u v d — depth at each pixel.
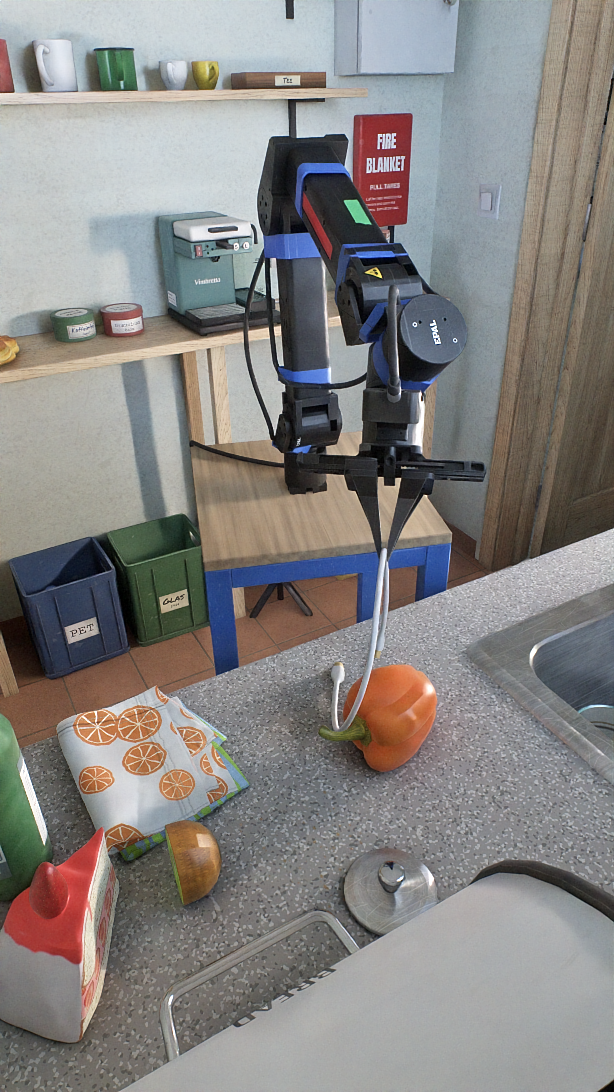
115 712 0.654
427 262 2.310
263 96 1.649
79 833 0.572
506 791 0.599
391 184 2.077
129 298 1.907
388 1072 0.302
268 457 1.118
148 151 1.766
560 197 1.861
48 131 1.646
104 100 1.500
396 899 0.511
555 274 1.975
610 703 0.882
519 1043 0.304
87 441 2.033
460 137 2.056
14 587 2.131
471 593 0.839
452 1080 0.294
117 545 2.182
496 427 2.237
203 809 0.583
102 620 2.036
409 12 1.788
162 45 1.677
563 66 1.694
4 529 2.033
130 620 2.204
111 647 2.095
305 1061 0.316
